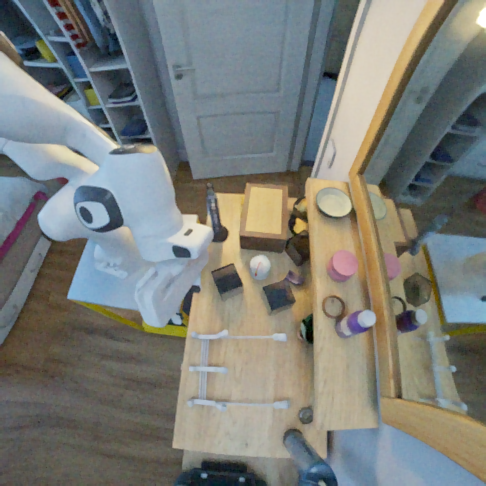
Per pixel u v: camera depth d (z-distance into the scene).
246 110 1.599
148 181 0.305
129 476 1.057
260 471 0.745
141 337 1.467
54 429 1.152
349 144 0.650
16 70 0.280
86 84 1.833
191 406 0.545
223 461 0.762
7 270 1.370
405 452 0.289
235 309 0.735
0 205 1.309
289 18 1.078
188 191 2.095
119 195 0.310
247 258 0.823
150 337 1.470
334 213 0.593
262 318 0.721
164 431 1.179
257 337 0.654
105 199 0.307
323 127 2.627
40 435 1.140
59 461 1.088
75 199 0.316
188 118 1.592
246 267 0.807
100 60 1.227
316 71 1.379
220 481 0.692
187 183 2.144
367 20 0.484
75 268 1.702
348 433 0.468
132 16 1.085
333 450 0.528
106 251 0.683
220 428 0.559
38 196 1.574
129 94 1.331
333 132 0.804
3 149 0.403
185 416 0.572
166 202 0.336
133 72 1.199
